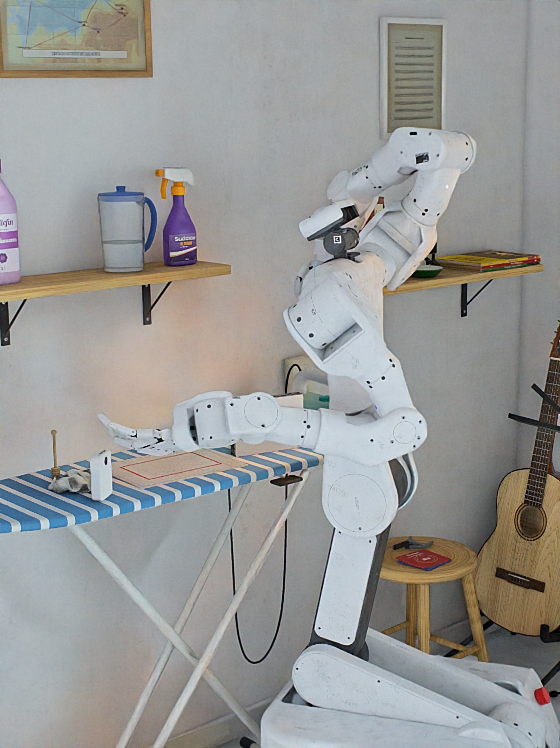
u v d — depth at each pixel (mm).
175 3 3014
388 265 2823
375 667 2789
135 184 3015
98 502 2623
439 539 3670
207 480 2766
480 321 3904
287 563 3521
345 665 2779
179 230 2976
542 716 2837
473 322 3883
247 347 3314
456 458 3925
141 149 3012
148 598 3223
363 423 2523
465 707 2742
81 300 2965
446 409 3861
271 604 3505
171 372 3165
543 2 3791
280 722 2751
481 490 4027
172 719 2915
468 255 3746
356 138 3456
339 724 2739
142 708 3001
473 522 4024
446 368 3833
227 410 2463
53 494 2681
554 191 3860
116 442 2586
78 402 3001
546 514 3775
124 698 3219
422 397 3782
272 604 3507
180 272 2914
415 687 2760
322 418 2507
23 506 2604
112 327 3032
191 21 3051
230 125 3172
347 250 2939
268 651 3412
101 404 3044
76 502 2625
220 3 3098
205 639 3367
